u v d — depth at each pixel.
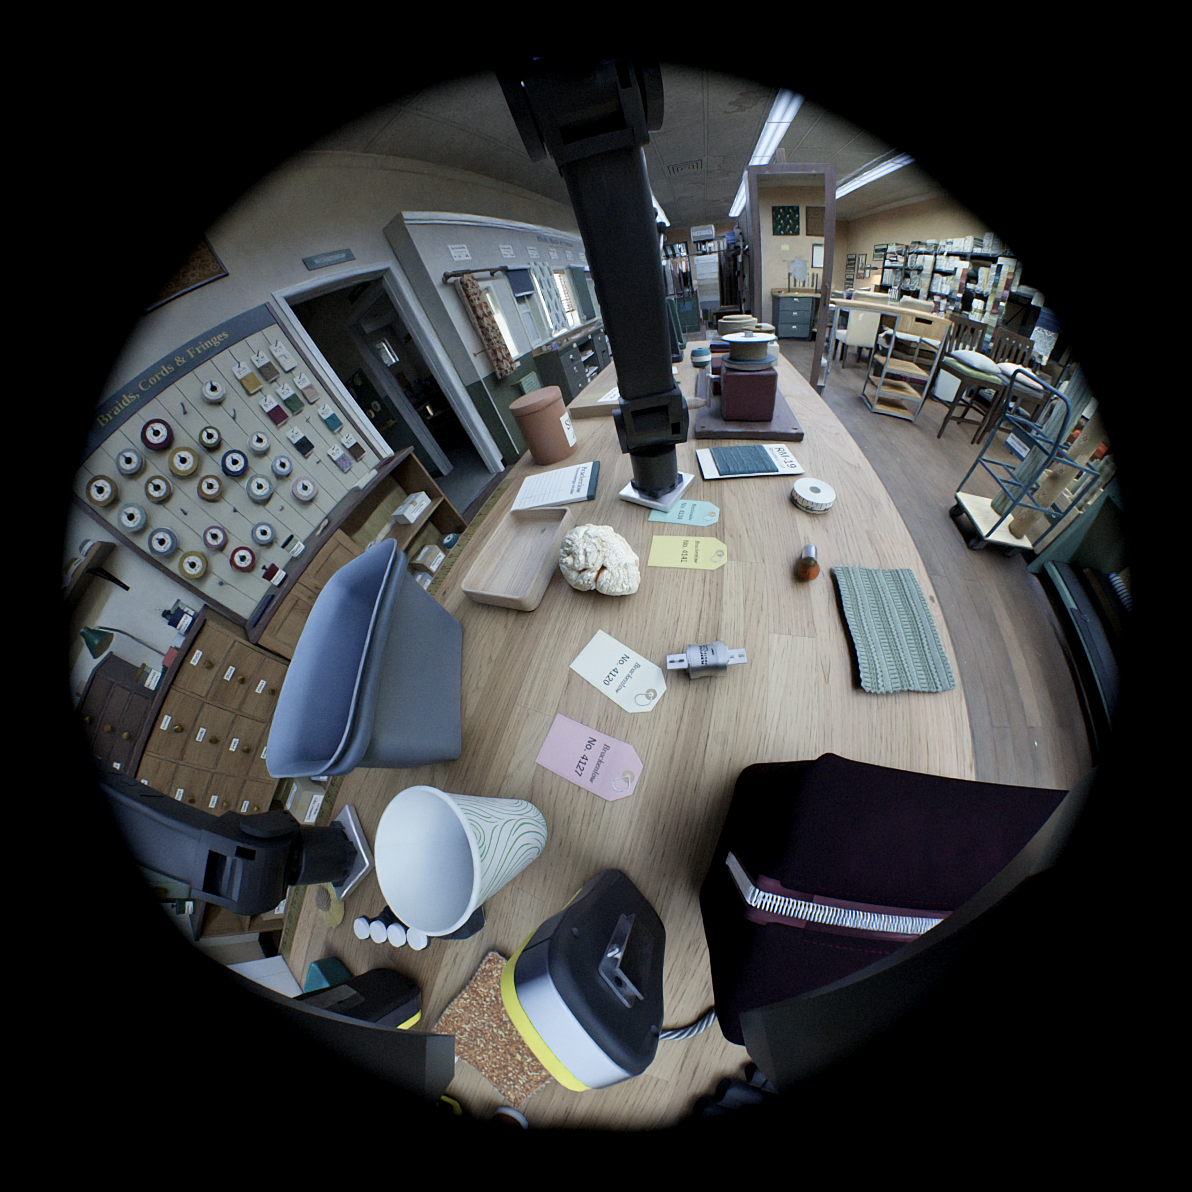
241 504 0.775
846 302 1.208
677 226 4.342
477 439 2.365
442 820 0.147
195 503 0.573
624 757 0.200
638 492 0.361
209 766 0.498
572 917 0.081
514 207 1.692
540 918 0.139
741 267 1.300
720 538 0.297
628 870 0.151
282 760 0.125
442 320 1.494
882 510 0.252
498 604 0.317
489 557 0.364
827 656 0.195
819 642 0.203
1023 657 0.526
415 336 1.518
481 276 1.570
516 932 0.133
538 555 0.356
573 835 0.174
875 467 1.400
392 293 1.209
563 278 2.664
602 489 0.410
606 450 0.483
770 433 0.374
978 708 0.560
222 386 0.522
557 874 0.158
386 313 3.865
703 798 0.168
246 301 0.470
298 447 0.963
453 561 0.414
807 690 0.186
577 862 0.161
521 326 2.190
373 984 0.083
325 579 1.024
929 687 0.143
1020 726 0.424
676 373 0.676
